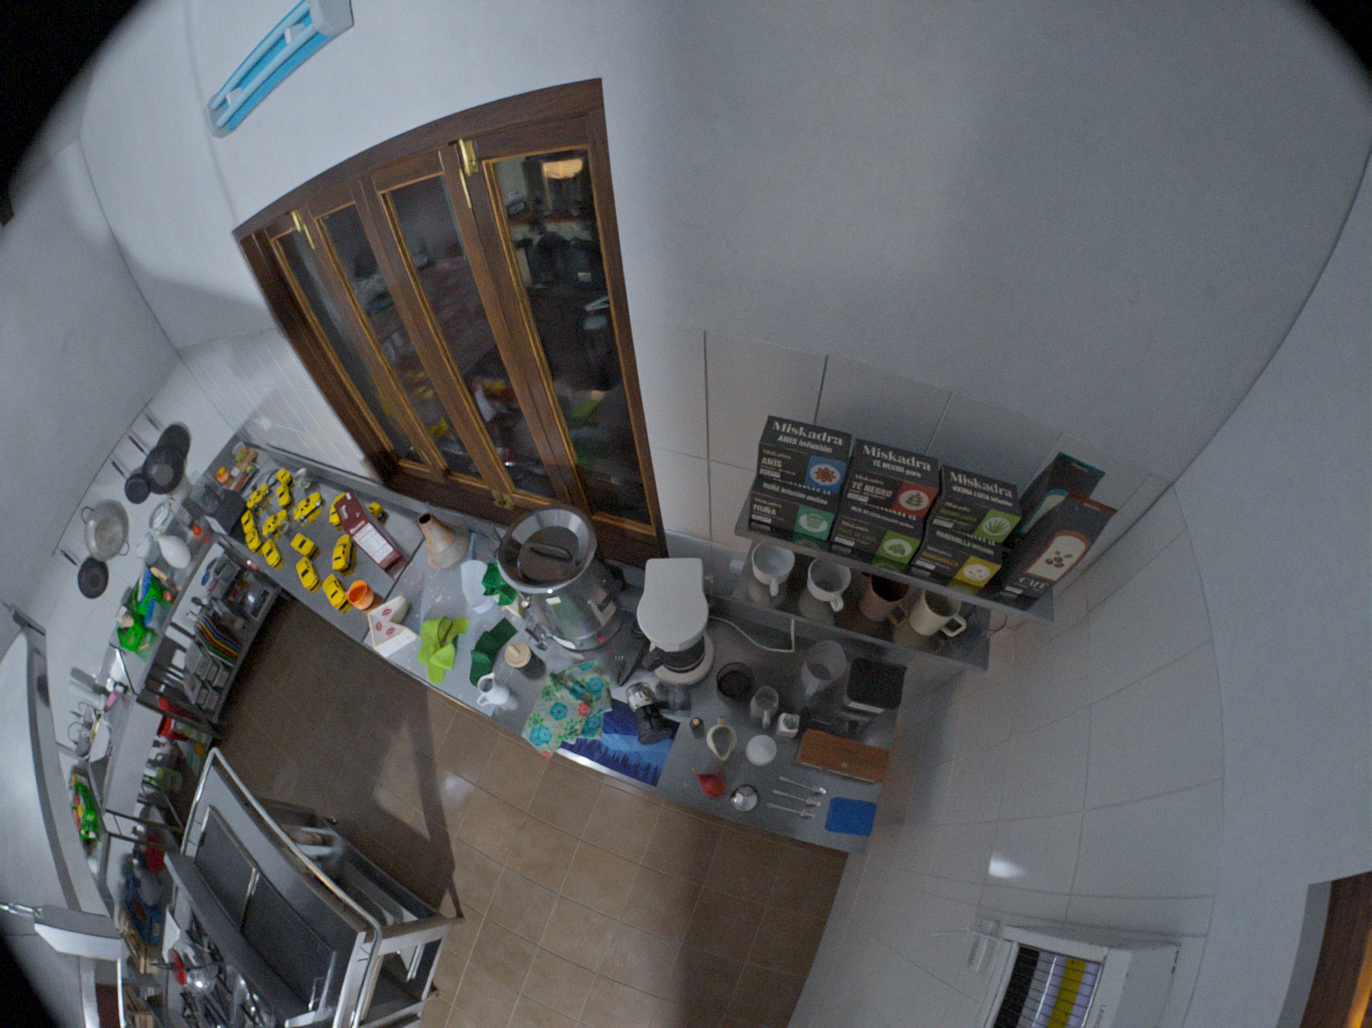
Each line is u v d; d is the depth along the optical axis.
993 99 0.270
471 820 1.839
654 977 1.501
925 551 0.658
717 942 1.601
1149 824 0.401
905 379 0.640
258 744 1.868
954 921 0.782
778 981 1.494
